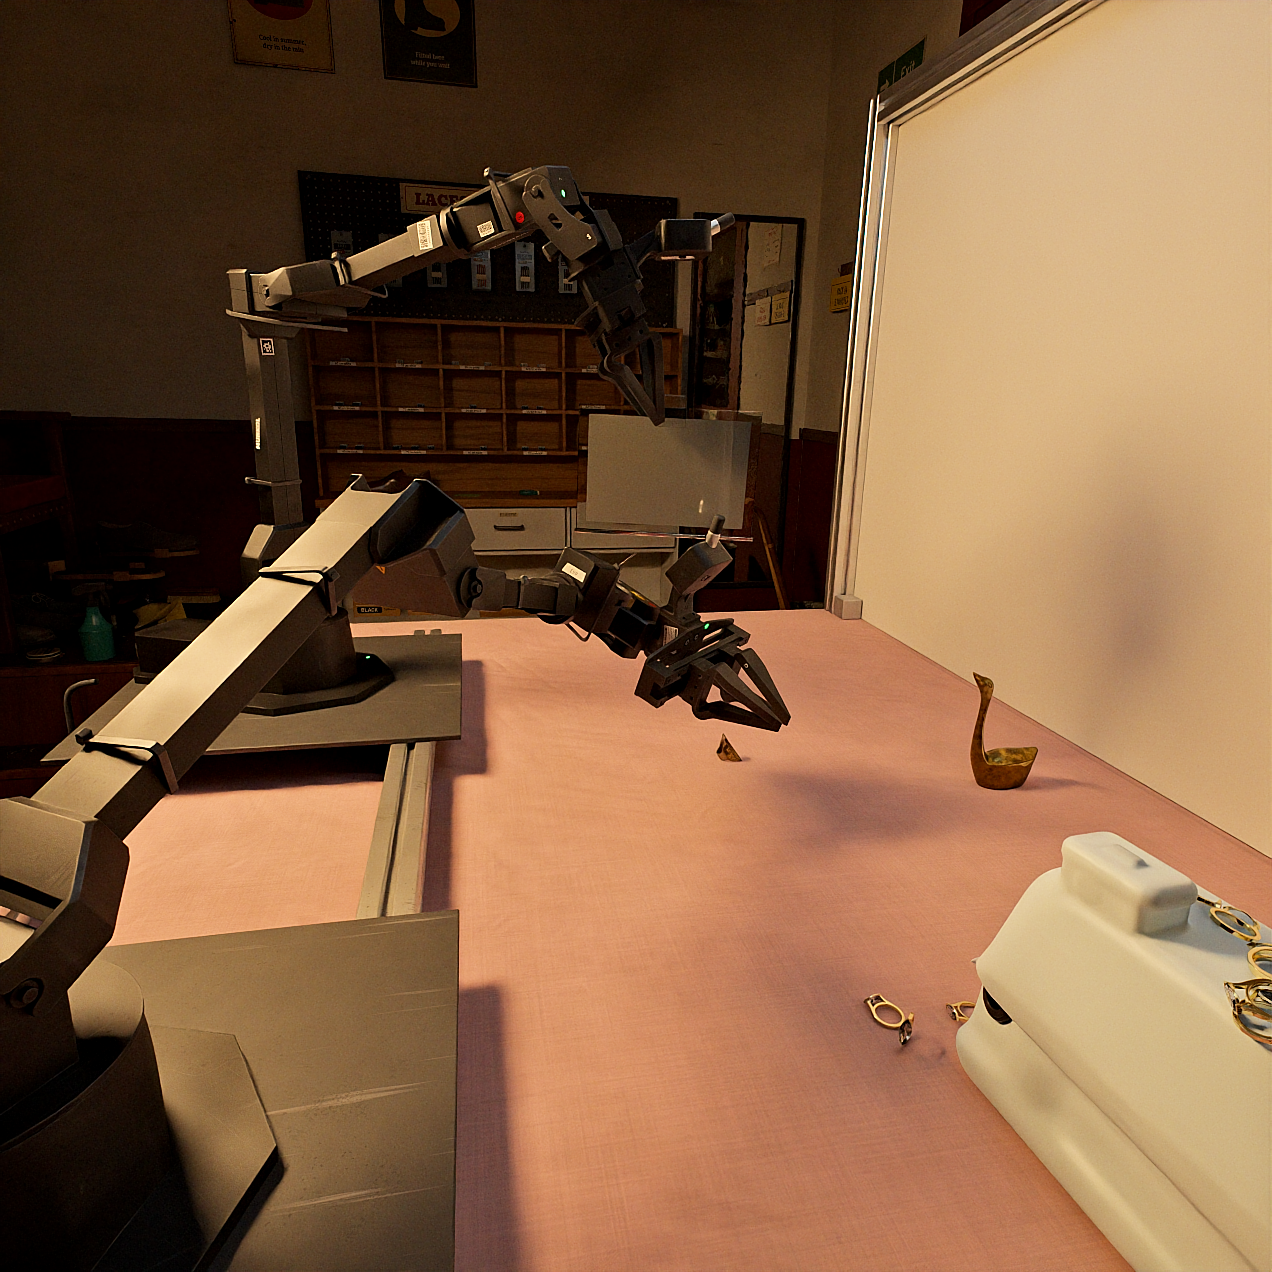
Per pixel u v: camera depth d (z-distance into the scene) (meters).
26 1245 0.326
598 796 0.857
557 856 0.747
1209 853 0.780
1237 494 0.793
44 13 2.657
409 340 3.062
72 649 2.518
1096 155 0.953
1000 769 0.881
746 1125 0.482
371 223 2.932
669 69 3.019
